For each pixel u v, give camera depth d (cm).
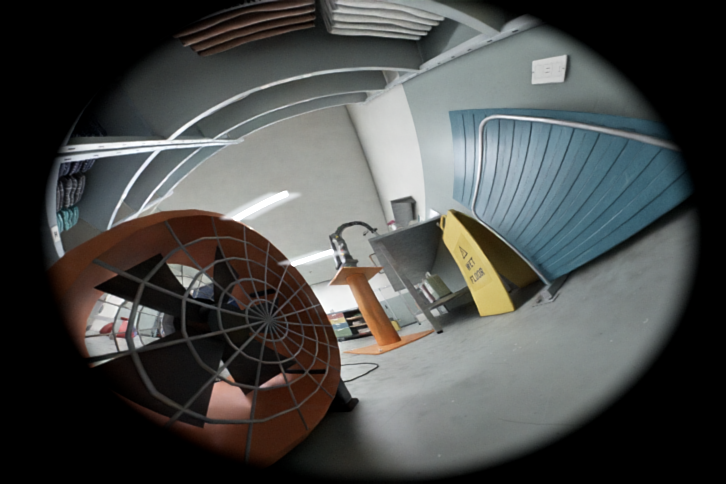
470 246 53.5
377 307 89.5
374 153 156.1
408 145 89.0
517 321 17.8
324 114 117.2
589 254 9.0
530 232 25.4
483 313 43.4
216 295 11.8
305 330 20.9
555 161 10.6
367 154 179.2
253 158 133.9
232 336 8.4
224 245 16.8
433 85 26.5
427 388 8.0
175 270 179.6
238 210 183.9
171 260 10.8
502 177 27.4
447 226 73.6
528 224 25.6
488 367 7.7
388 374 17.6
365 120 108.9
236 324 10.5
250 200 181.9
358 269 108.6
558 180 12.3
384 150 128.5
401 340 67.9
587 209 8.4
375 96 58.1
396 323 214.6
